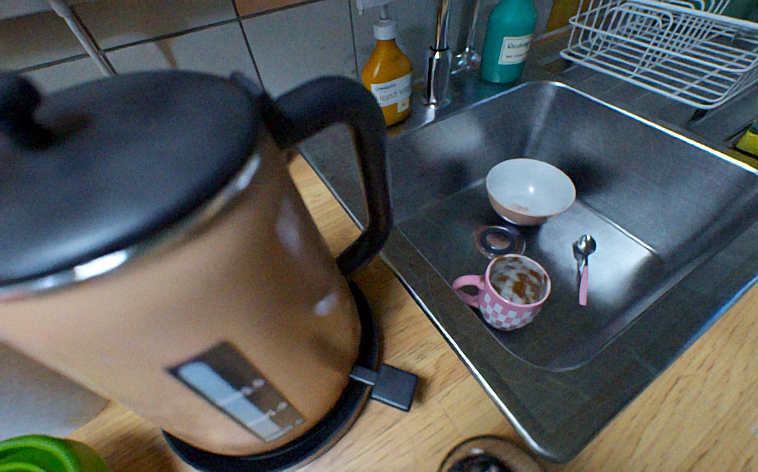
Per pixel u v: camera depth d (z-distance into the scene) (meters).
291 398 0.179
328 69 0.486
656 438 0.230
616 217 0.562
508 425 0.240
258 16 0.397
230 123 0.113
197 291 0.107
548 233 0.567
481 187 0.650
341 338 0.206
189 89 0.126
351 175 0.429
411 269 0.329
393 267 0.331
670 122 0.476
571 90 0.543
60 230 0.083
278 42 0.427
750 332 0.273
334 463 0.231
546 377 0.257
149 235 0.089
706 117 0.475
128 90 0.126
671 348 0.264
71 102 0.122
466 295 0.466
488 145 0.609
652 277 0.501
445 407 0.250
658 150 0.471
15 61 0.316
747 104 0.494
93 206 0.087
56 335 0.097
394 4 0.475
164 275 0.097
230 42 0.398
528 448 0.230
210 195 0.098
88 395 0.248
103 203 0.088
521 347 0.444
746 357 0.261
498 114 0.570
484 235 0.571
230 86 0.133
